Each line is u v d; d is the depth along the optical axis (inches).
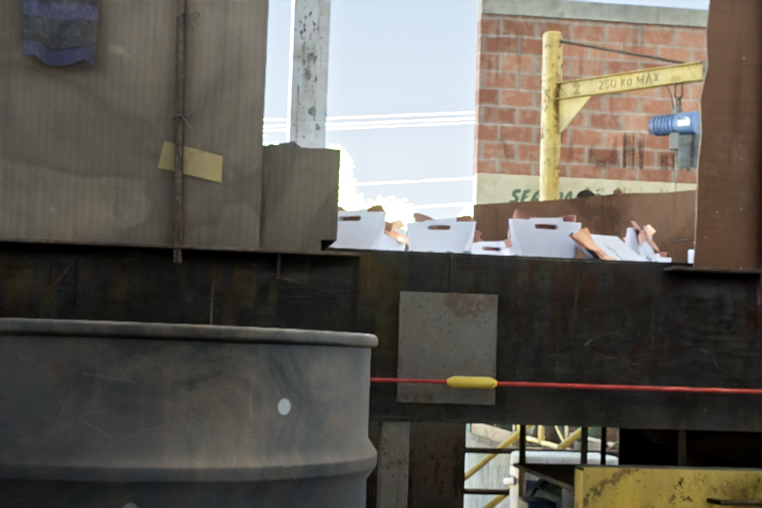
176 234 88.09
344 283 91.32
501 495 219.28
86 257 89.33
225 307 90.20
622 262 93.85
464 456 175.01
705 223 93.11
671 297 94.08
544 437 376.33
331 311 91.06
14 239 86.73
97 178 88.12
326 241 90.67
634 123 489.93
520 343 92.50
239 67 89.36
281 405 39.18
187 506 37.25
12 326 36.77
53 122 87.86
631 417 93.05
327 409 40.84
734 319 94.52
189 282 90.04
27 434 36.65
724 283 94.64
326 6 493.68
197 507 37.37
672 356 93.75
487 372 91.85
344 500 41.81
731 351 94.31
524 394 92.25
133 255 89.73
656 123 391.09
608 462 184.20
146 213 88.52
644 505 91.58
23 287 88.66
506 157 482.99
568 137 486.43
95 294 89.21
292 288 90.86
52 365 36.79
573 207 145.19
